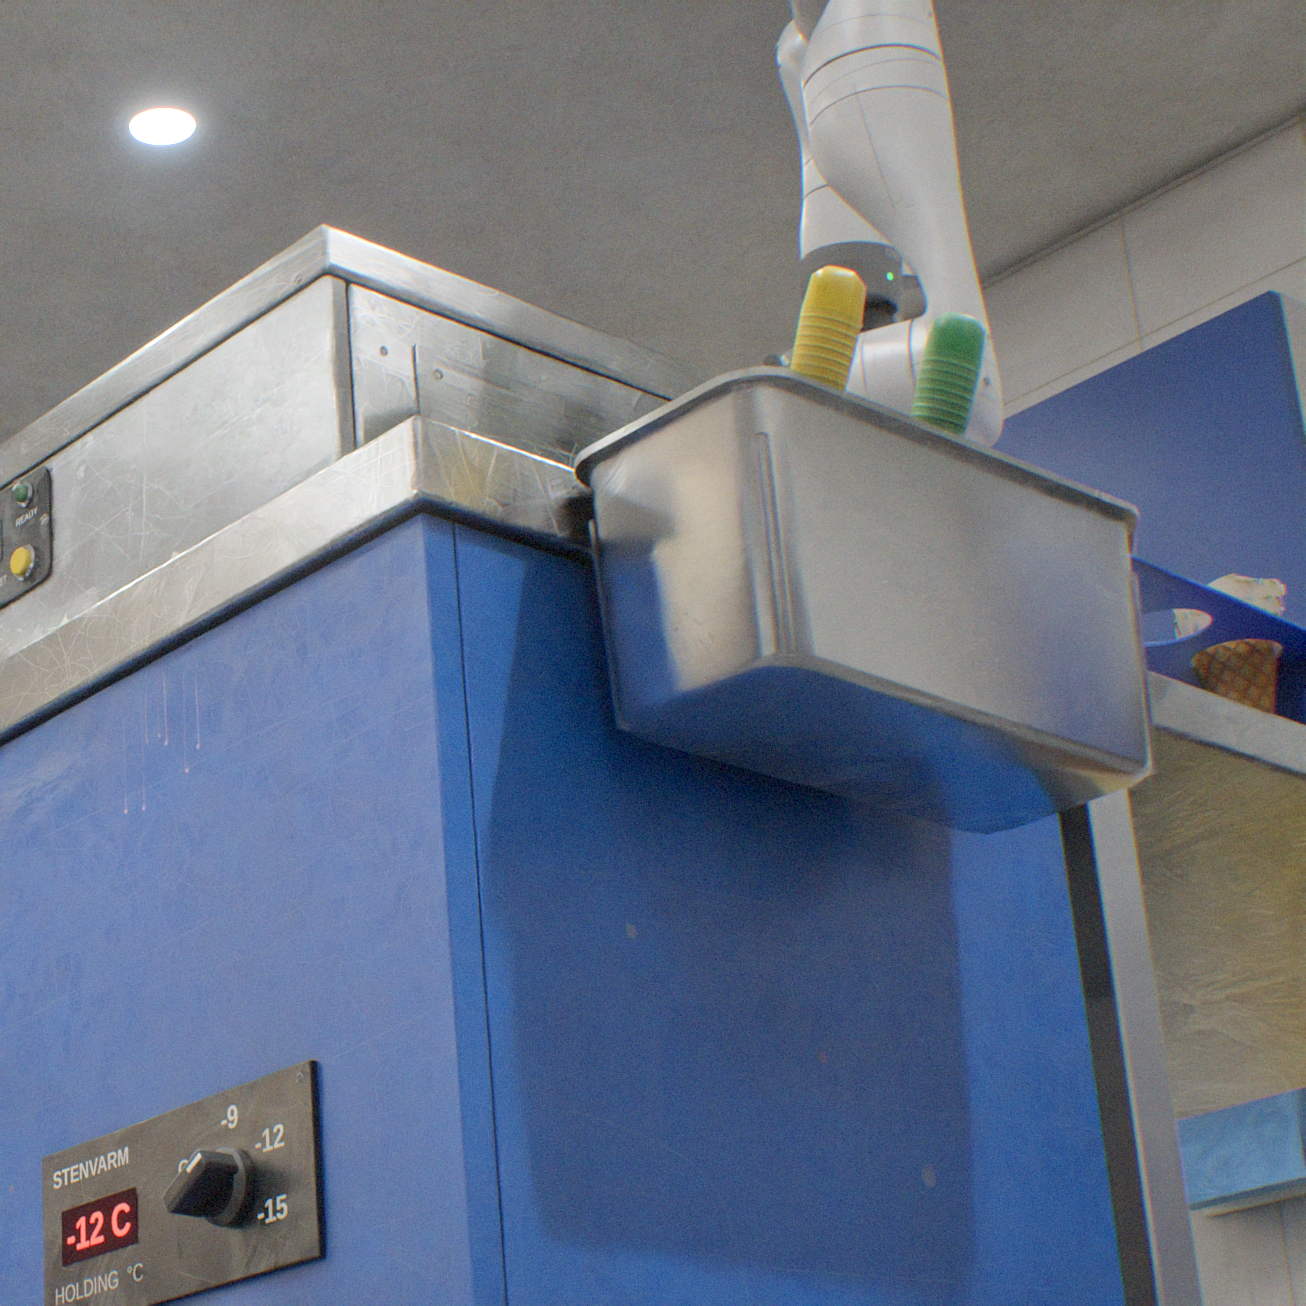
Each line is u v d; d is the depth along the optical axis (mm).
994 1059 1435
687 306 4643
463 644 1307
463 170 4279
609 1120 1271
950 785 1377
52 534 2449
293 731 1362
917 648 1289
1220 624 1804
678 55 4025
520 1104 1243
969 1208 1391
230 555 1414
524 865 1287
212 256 4486
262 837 1366
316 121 4159
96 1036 1442
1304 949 1946
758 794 1391
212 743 1411
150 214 4375
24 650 1545
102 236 4429
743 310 4657
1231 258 4222
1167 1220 1492
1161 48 4021
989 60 4044
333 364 2186
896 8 1977
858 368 1916
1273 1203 3891
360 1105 1275
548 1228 1231
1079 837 1561
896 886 1430
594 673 1350
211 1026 1370
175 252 4474
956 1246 1377
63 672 1512
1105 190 4349
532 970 1271
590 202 4362
